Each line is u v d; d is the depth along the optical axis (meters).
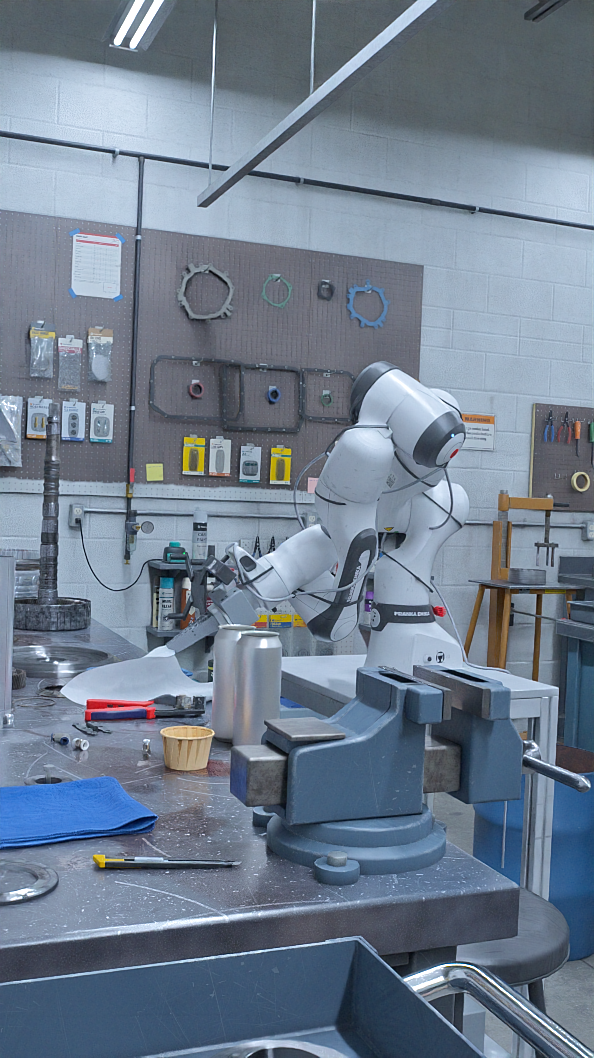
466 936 0.986
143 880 0.975
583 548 5.719
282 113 4.980
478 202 5.393
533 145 5.502
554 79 5.535
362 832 1.028
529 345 5.540
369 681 1.125
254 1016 0.809
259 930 0.908
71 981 0.755
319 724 1.090
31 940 0.838
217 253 4.869
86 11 4.622
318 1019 0.829
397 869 1.019
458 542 5.427
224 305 4.869
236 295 4.911
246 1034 0.807
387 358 5.213
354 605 1.900
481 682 1.108
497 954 1.352
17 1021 0.742
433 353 5.330
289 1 4.971
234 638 1.526
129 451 4.716
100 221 4.684
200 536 4.718
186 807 1.210
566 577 5.589
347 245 5.131
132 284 4.728
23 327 4.559
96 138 4.662
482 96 5.378
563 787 2.810
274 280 4.975
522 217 5.424
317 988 0.828
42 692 1.840
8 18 4.501
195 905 0.920
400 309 5.229
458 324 5.377
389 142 5.193
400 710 1.066
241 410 4.879
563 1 4.959
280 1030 0.818
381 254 5.201
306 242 5.052
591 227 5.582
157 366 4.785
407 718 1.066
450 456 1.746
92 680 1.812
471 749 1.104
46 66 4.569
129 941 0.866
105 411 4.688
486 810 2.922
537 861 1.973
